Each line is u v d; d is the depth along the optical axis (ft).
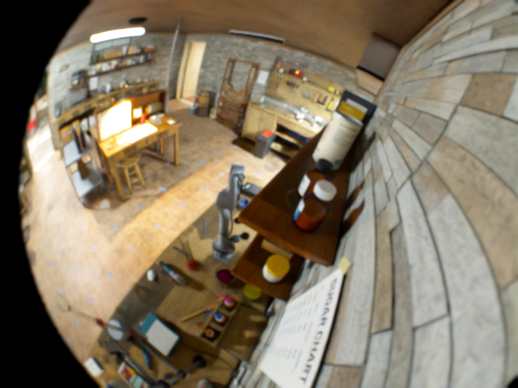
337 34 3.574
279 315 1.559
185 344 1.436
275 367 0.660
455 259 0.266
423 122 0.719
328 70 9.787
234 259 2.943
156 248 4.534
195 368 1.195
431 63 0.790
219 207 1.971
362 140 2.448
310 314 0.805
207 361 1.382
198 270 2.475
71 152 2.299
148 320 1.321
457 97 0.451
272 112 10.536
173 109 12.226
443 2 0.531
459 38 0.426
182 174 7.550
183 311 1.831
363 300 0.513
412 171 0.666
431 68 0.774
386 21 1.666
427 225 0.420
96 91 4.804
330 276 0.896
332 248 1.086
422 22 1.139
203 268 2.547
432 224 0.404
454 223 0.321
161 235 4.972
